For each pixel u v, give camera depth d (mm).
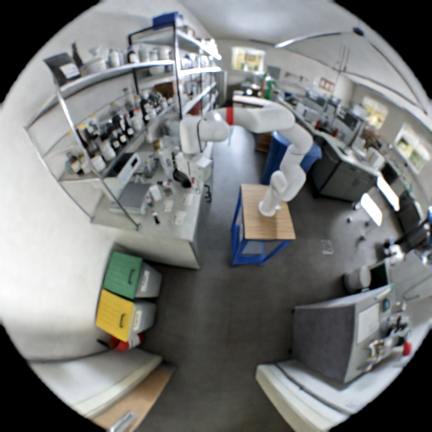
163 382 519
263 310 1222
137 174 953
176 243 791
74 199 581
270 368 779
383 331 264
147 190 786
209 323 1152
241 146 2786
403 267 529
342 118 1547
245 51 3180
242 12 700
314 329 736
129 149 1075
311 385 337
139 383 404
